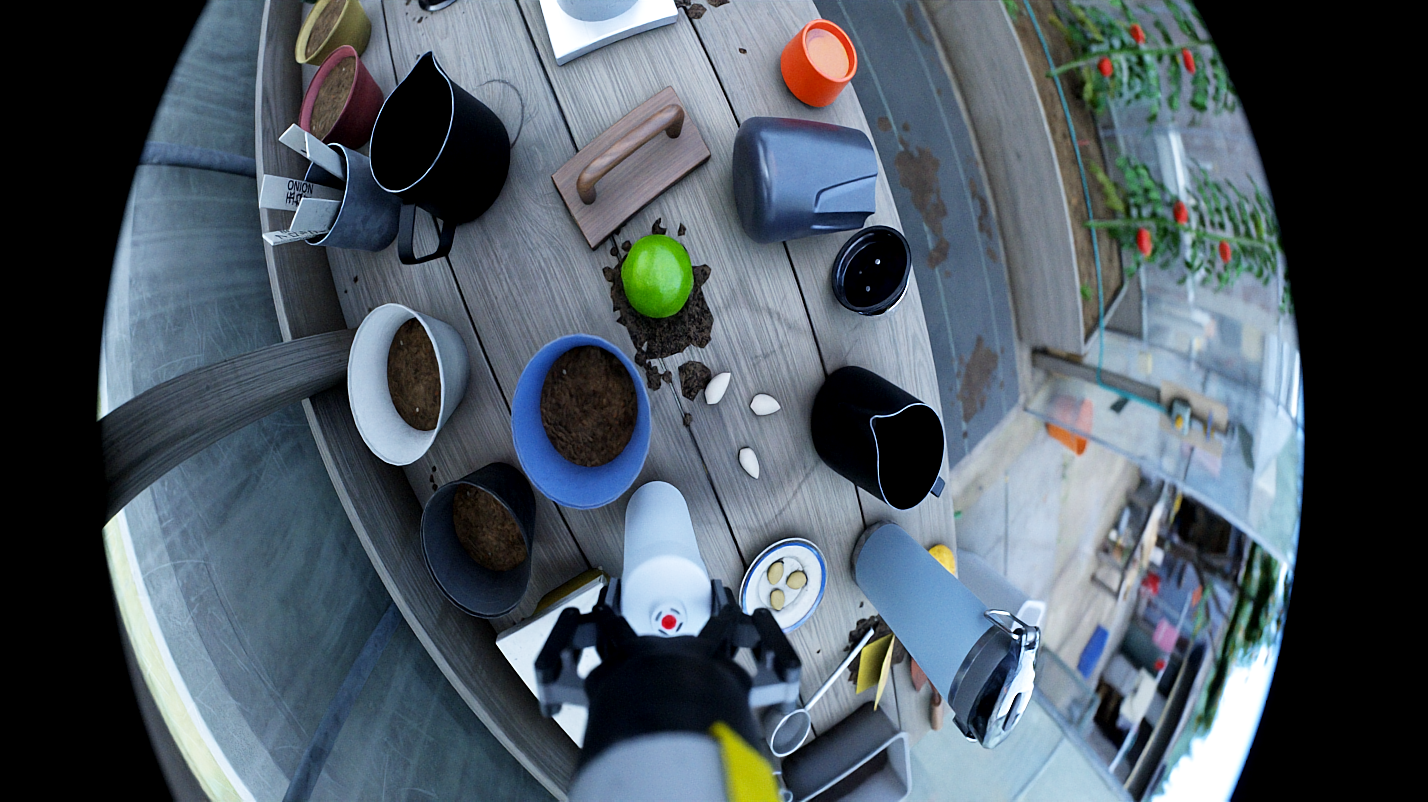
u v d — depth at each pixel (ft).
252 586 0.534
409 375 0.882
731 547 1.325
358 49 0.624
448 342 0.865
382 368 0.849
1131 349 5.386
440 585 0.885
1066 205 2.767
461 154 0.655
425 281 0.952
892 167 3.651
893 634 1.591
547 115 0.915
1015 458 5.019
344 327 0.904
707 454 1.234
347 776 0.621
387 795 0.743
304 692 0.609
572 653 0.622
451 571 0.943
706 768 0.290
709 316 1.138
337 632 0.874
